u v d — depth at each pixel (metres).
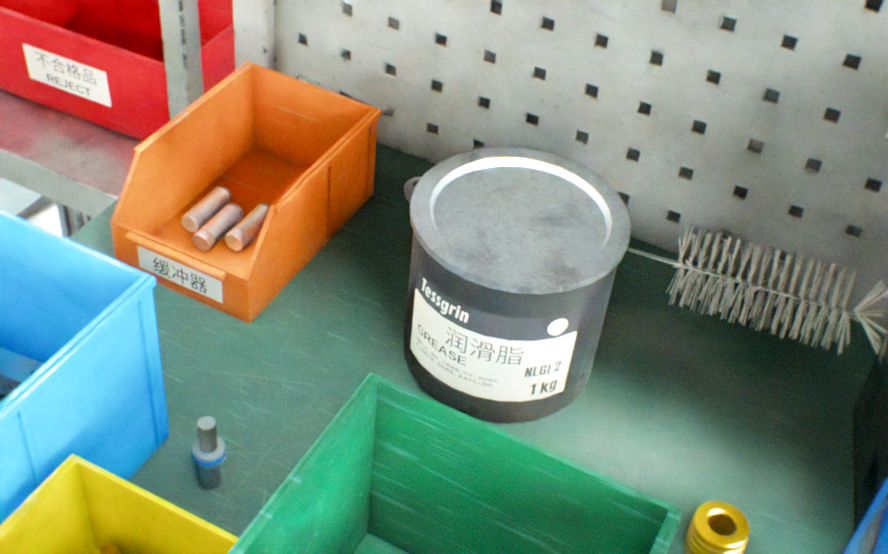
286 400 0.688
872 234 0.737
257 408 0.682
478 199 0.665
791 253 0.774
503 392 0.666
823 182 0.732
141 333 0.591
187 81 1.031
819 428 0.705
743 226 0.779
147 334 0.593
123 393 0.597
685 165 0.772
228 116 0.817
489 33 0.784
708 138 0.752
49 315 0.640
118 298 0.564
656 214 0.807
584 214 0.663
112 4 1.435
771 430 0.701
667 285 0.793
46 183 1.220
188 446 0.657
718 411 0.709
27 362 0.648
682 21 0.712
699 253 0.744
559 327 0.637
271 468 0.650
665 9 0.750
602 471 0.667
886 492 0.444
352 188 0.804
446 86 0.827
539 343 0.641
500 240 0.640
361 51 0.845
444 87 0.829
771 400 0.719
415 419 0.541
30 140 1.268
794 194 0.746
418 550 0.605
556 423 0.691
